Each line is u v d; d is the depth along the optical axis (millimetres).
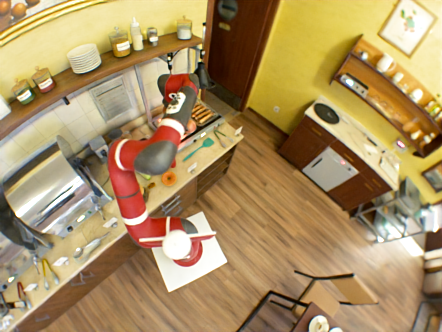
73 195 628
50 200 594
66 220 703
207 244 997
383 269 1699
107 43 727
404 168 1512
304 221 1981
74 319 1069
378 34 1030
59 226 681
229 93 2729
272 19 1566
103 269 1095
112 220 854
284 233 1873
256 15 1604
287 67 1983
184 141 1217
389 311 1361
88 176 838
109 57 721
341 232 1953
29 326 601
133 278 1424
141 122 1303
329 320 830
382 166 1465
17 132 602
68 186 644
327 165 1911
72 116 843
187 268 908
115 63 691
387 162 1518
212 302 1416
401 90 1042
